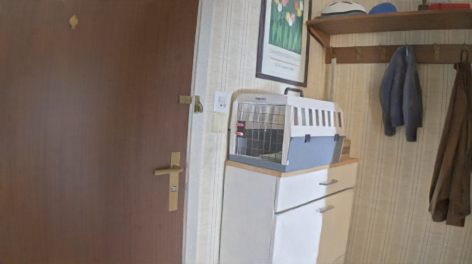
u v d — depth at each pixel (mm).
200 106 1207
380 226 1670
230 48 1330
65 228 867
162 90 1099
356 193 1773
